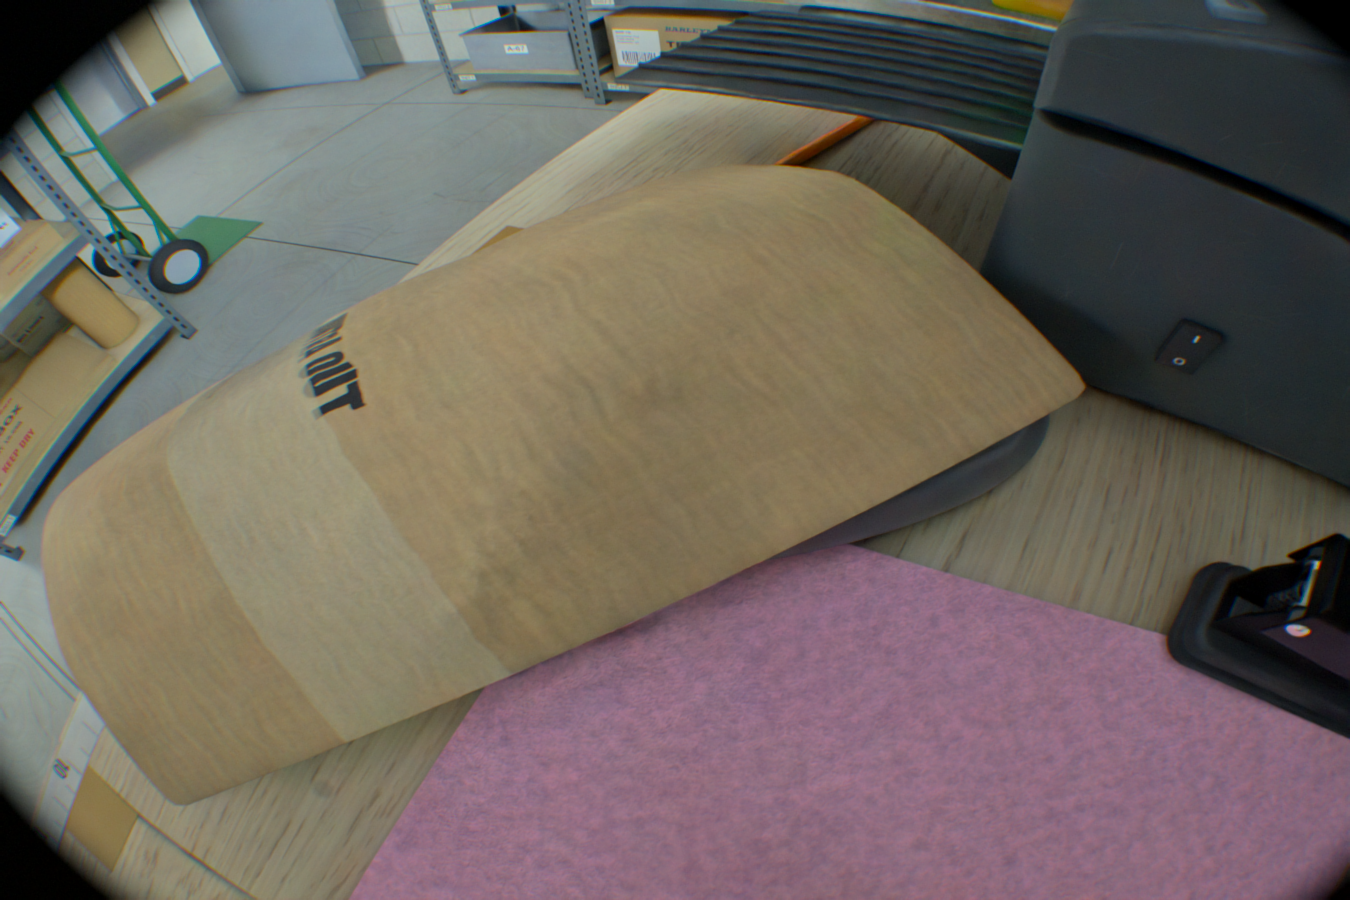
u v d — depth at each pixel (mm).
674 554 154
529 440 155
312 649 141
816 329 169
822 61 206
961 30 309
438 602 146
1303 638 127
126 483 147
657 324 166
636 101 1936
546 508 152
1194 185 123
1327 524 190
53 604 137
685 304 168
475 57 1919
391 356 161
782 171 208
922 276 177
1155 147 126
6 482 1091
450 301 174
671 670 177
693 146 307
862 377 166
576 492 154
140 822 147
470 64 2024
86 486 158
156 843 143
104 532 141
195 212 1832
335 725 138
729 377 164
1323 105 82
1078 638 175
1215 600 162
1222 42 82
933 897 138
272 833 151
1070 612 180
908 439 162
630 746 166
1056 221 156
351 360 162
